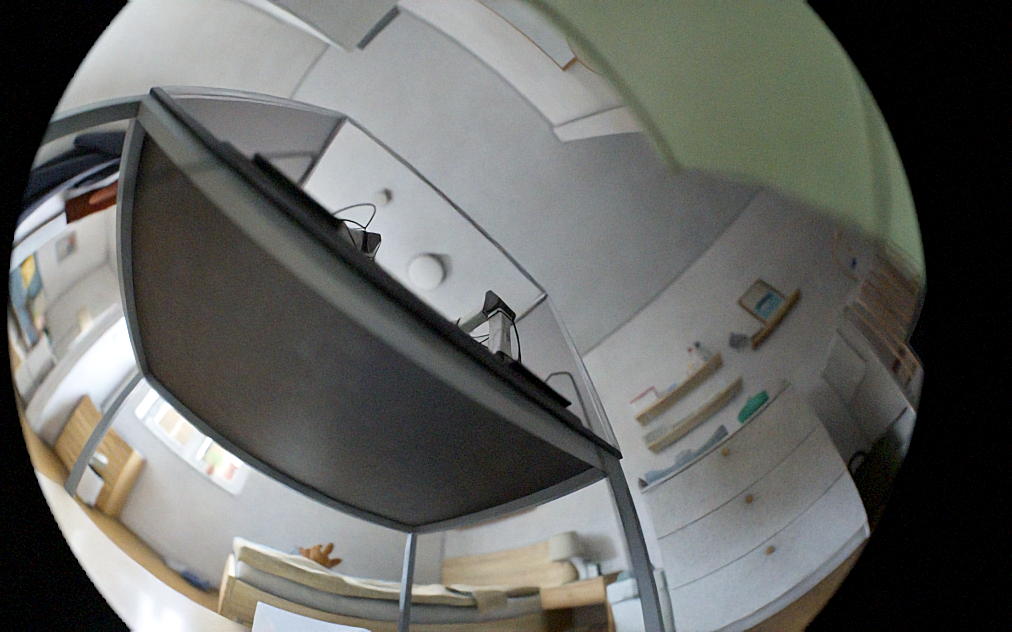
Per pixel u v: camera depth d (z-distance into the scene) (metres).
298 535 1.483
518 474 0.599
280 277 0.318
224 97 0.299
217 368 0.432
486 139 1.650
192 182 0.229
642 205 1.836
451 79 1.410
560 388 0.934
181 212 0.250
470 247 2.092
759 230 1.460
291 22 0.670
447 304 2.372
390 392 0.432
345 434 0.515
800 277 0.979
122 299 0.295
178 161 0.182
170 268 0.300
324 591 0.570
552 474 0.607
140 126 0.135
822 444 0.302
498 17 0.716
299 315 0.352
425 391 0.427
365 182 1.806
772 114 0.050
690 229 1.897
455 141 1.660
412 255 2.130
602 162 1.686
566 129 1.382
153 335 0.395
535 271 2.192
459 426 0.480
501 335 0.721
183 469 1.085
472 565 1.851
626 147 1.599
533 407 0.429
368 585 0.726
